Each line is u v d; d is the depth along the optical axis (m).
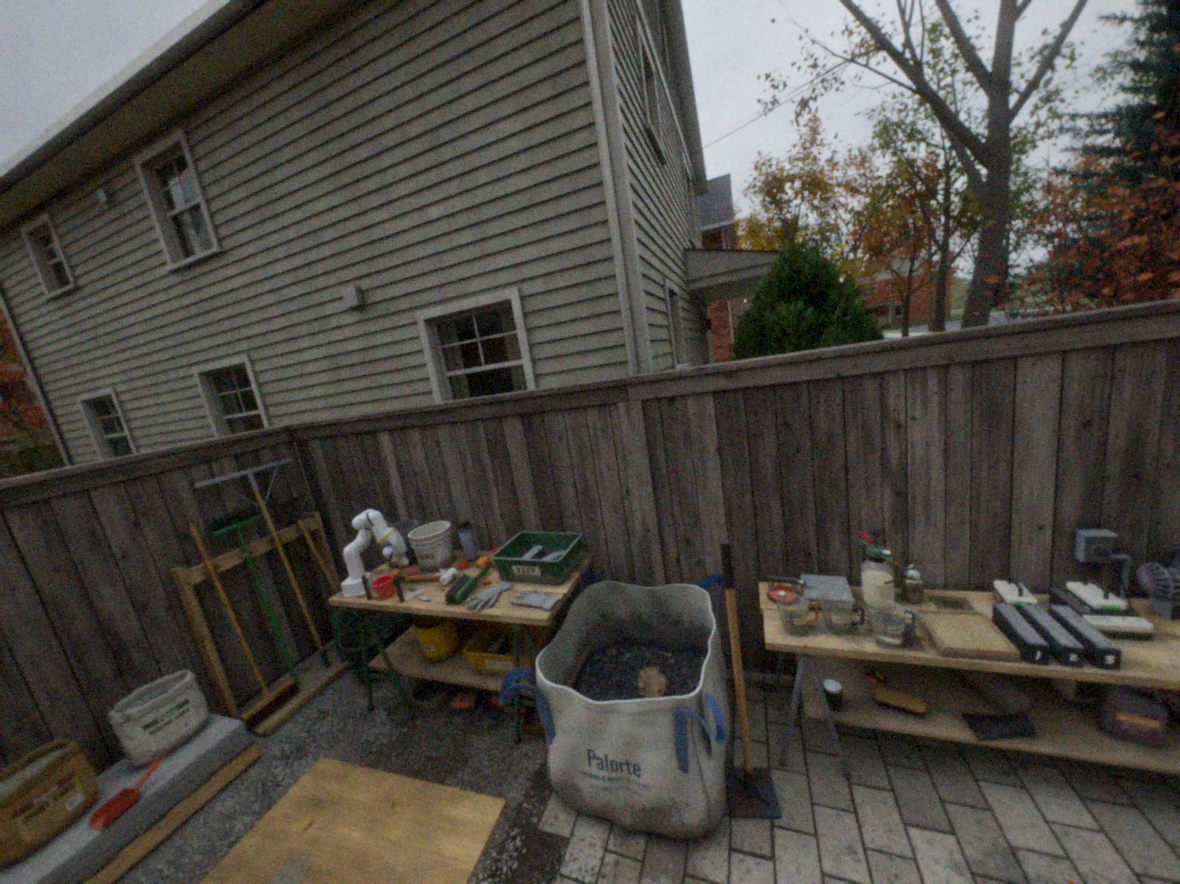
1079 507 1.667
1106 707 1.502
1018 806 1.567
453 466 2.713
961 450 1.758
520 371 4.361
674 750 1.526
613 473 2.335
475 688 2.602
